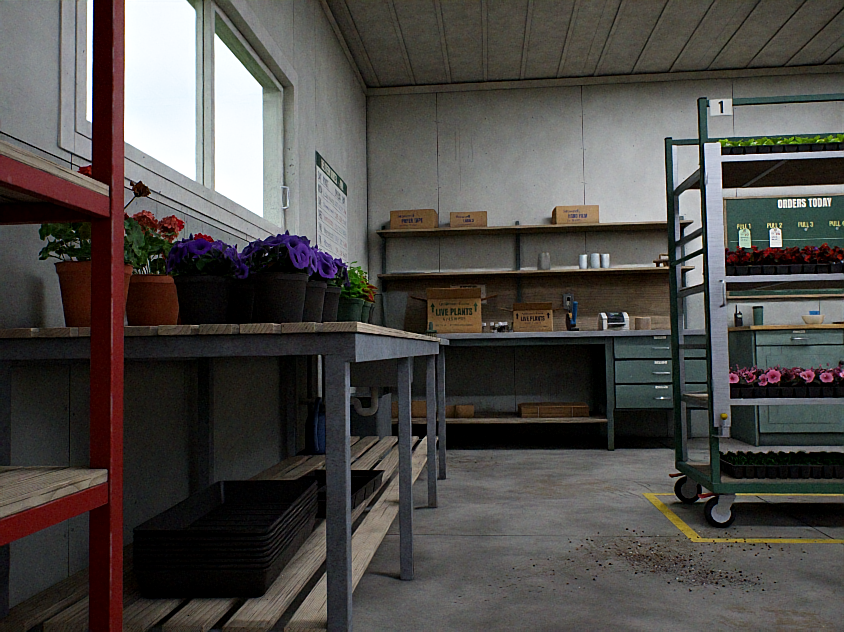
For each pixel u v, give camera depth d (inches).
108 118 41.33
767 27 197.57
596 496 137.34
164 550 56.29
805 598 80.66
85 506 37.95
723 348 110.82
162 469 85.48
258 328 50.62
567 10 185.66
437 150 234.85
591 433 225.71
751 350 202.06
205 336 51.77
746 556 96.97
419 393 231.40
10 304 58.93
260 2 126.91
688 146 227.07
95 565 40.15
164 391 86.42
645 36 202.04
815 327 198.91
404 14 186.39
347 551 50.14
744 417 208.76
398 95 236.68
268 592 57.66
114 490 40.60
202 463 92.53
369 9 183.34
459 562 96.38
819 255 114.00
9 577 58.12
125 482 76.80
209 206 100.94
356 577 61.22
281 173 144.00
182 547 56.39
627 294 226.30
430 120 235.28
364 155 232.37
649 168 227.89
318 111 169.42
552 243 229.65
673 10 186.62
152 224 73.47
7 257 58.68
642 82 229.37
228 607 55.71
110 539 40.16
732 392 113.06
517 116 232.64
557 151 230.89
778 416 199.25
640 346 197.13
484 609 78.89
